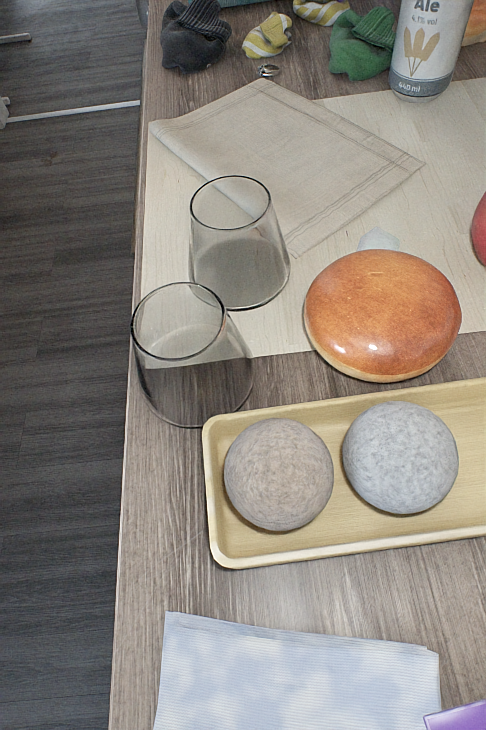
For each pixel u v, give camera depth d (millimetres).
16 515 1247
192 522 305
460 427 318
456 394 313
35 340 1545
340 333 313
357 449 262
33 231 1822
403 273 326
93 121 2179
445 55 466
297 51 595
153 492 317
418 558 282
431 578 276
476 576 274
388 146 478
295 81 560
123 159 2008
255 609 276
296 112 518
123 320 1555
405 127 495
